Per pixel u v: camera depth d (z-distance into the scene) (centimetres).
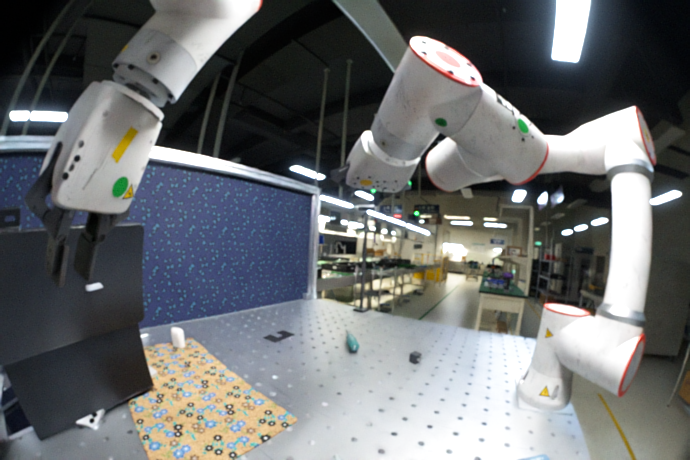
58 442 11.3
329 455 29.8
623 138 17.0
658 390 70.9
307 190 123.9
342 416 40.0
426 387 50.2
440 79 15.2
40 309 13.4
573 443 21.9
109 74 120.5
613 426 74.0
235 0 9.7
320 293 581.9
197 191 77.9
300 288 133.9
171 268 73.2
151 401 32.3
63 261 10.2
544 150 17.4
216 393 41.1
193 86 211.4
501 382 48.7
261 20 128.0
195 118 451.8
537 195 641.3
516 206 204.0
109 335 27.3
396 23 200.1
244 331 79.0
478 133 18.7
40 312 13.4
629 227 19.6
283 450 29.8
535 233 1083.3
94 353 23.9
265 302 113.8
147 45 7.9
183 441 25.9
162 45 8.7
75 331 19.5
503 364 58.3
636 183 17.1
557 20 56.2
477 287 815.8
